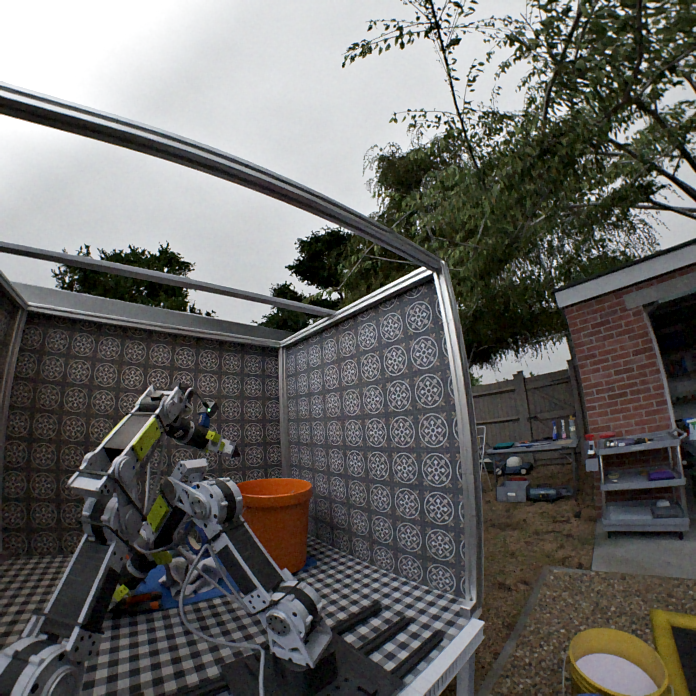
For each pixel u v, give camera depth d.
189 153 0.308
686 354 2.578
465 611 0.413
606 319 2.136
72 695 0.120
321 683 0.252
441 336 0.678
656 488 1.492
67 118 0.206
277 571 0.372
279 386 1.262
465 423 0.560
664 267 1.674
